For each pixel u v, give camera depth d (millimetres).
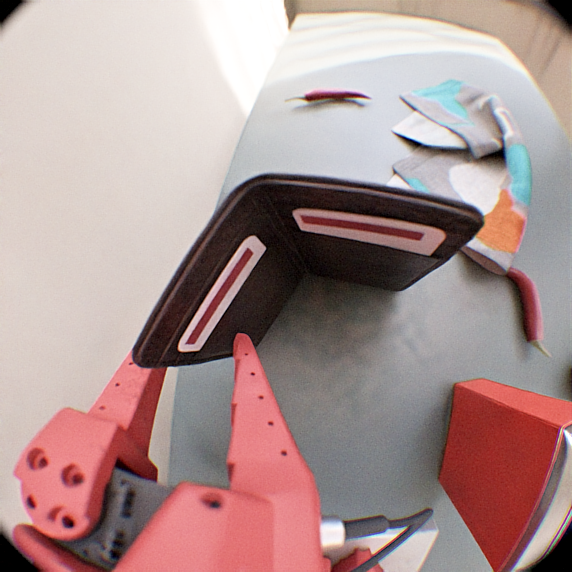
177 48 115
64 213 84
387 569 70
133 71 93
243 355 83
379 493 107
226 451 136
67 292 91
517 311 111
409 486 103
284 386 139
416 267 83
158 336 60
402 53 185
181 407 151
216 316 80
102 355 115
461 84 144
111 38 66
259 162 182
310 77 199
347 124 173
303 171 170
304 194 59
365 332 135
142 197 135
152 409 65
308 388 135
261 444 52
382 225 61
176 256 179
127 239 129
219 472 133
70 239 90
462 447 80
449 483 79
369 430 120
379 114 168
